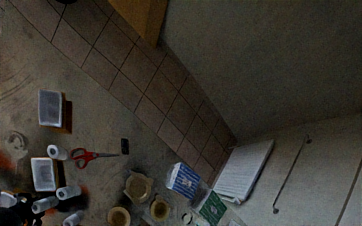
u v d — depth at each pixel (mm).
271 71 779
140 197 634
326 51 511
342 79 547
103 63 962
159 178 648
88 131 473
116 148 534
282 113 988
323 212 646
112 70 1008
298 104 838
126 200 616
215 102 1361
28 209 357
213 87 1207
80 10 768
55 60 352
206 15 697
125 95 1117
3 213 248
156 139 587
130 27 937
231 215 928
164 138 1381
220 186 1513
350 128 619
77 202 531
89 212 563
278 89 852
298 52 590
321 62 555
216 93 1250
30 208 367
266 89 912
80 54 869
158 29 901
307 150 841
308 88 706
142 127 549
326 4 422
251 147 1309
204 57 984
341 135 658
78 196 526
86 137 476
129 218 619
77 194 522
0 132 343
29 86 343
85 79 412
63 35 778
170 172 661
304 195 770
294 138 967
